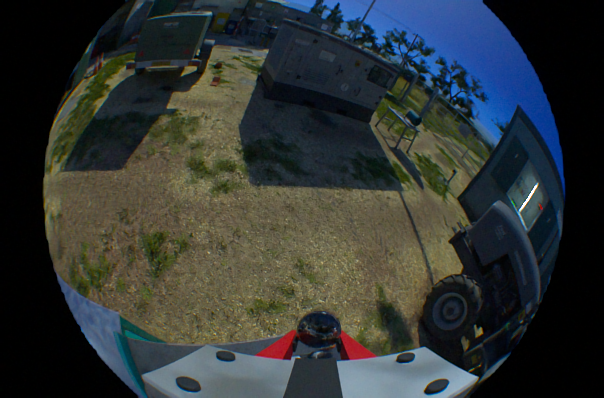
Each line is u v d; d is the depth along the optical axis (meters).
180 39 1.844
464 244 1.512
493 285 1.156
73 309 0.130
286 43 2.624
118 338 0.177
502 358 0.427
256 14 6.998
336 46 2.716
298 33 2.417
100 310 0.242
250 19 6.875
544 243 1.445
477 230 1.376
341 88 3.340
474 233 1.402
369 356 0.084
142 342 0.241
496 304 1.033
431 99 7.110
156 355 0.239
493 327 0.935
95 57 2.596
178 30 1.722
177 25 1.653
